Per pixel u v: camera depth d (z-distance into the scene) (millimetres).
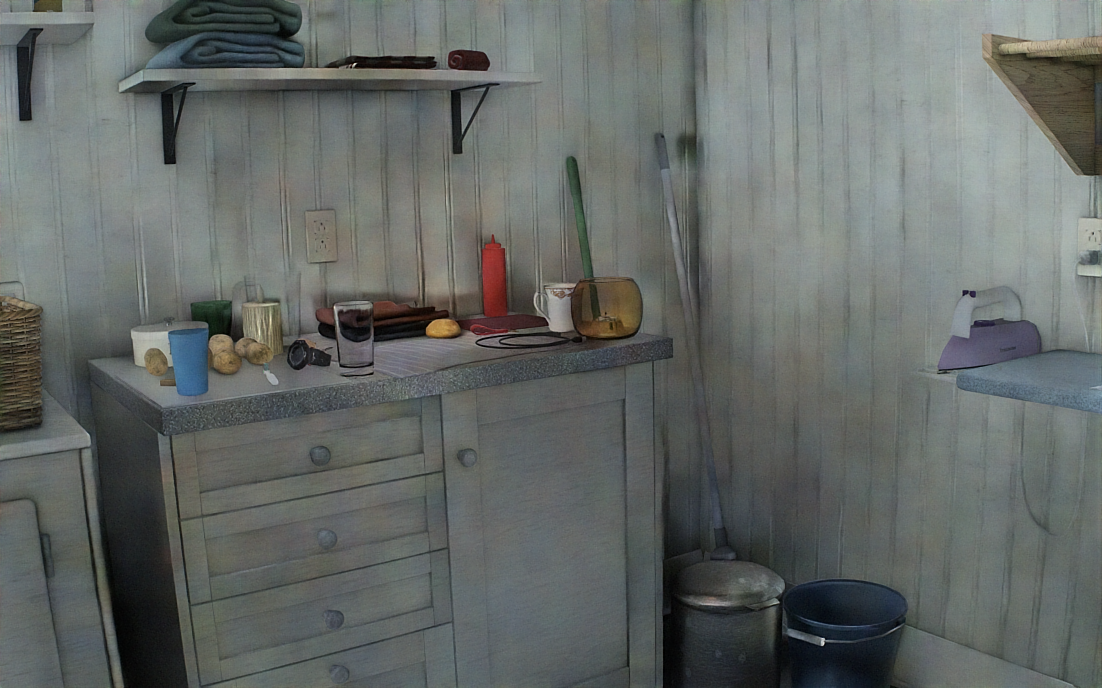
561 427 2039
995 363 1942
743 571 2267
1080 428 2043
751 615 2173
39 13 1711
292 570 1747
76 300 2040
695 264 2951
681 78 2854
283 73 2010
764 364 2789
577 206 2654
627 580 2169
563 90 2644
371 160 2374
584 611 2121
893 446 2459
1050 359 1905
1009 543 2211
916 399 2389
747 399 2857
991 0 2094
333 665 1806
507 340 2137
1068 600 2095
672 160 2865
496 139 2551
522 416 1976
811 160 2573
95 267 2055
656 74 2804
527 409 1981
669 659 2658
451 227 2509
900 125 2337
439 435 1881
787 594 2469
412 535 1872
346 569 1804
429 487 1880
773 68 2637
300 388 1696
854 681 2294
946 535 2352
